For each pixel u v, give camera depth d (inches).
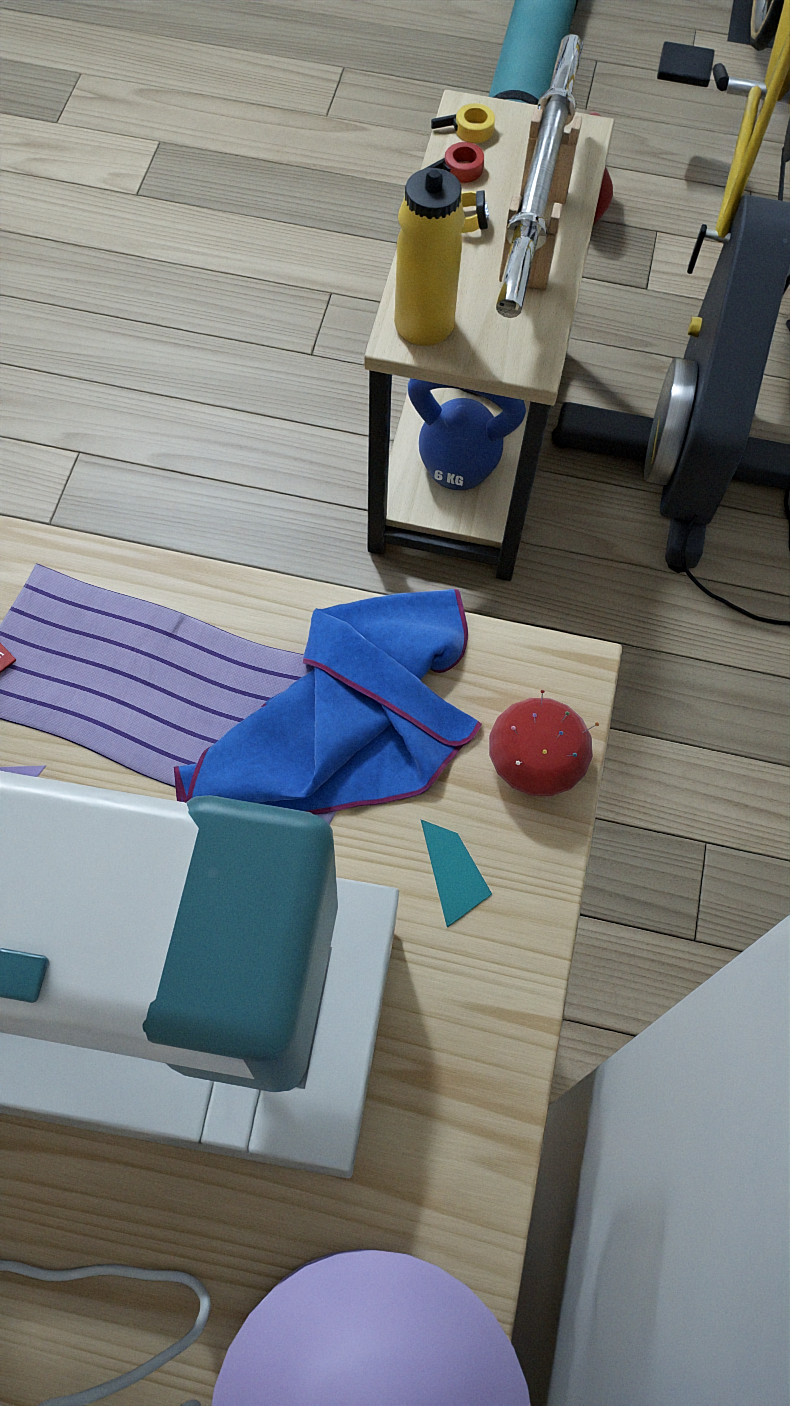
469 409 66.91
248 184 84.78
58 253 81.62
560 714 33.69
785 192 85.51
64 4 92.65
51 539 37.72
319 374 77.60
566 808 34.20
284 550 71.81
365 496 73.59
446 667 35.78
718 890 63.31
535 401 56.09
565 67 57.91
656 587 71.22
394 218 83.65
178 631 36.37
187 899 20.81
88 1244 29.12
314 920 21.03
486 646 36.40
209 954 20.41
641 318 80.19
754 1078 18.31
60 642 36.14
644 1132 25.29
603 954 61.72
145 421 75.70
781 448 72.88
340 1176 29.21
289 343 78.65
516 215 53.43
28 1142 30.09
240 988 20.17
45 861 21.05
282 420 75.95
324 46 91.18
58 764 34.47
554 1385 29.35
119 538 72.00
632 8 93.81
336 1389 13.74
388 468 65.20
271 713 34.72
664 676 68.69
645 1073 26.49
